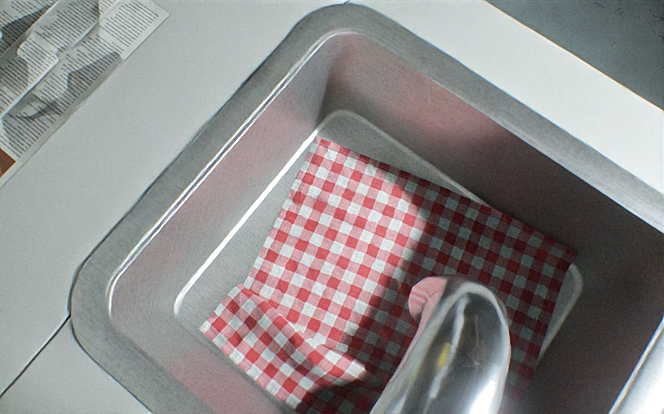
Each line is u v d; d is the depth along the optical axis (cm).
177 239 45.4
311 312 55.5
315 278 56.5
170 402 36.7
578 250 53.2
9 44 45.1
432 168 60.1
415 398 8.4
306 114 54.6
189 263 52.7
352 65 51.2
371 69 49.9
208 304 55.9
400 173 59.9
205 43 45.1
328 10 45.7
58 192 41.3
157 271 46.1
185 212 43.0
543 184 46.5
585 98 43.4
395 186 59.5
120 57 44.7
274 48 44.9
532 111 42.9
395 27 45.2
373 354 53.8
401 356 54.1
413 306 15.6
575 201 45.3
